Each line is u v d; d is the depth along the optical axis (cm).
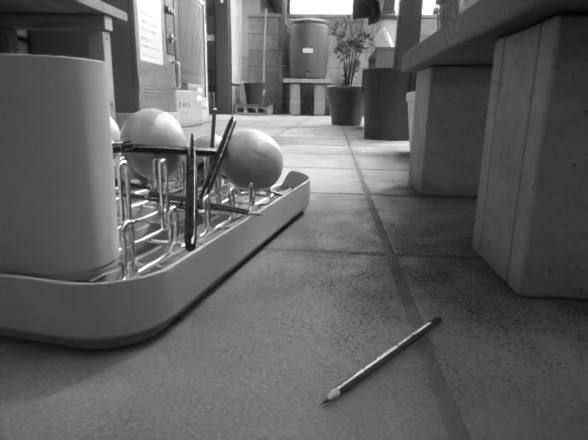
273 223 45.1
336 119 316.2
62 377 23.4
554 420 20.9
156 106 196.3
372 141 180.7
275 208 45.3
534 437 19.8
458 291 35.2
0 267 27.2
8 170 25.8
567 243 33.0
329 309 31.6
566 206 32.4
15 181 26.0
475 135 70.3
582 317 31.3
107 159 28.6
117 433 19.5
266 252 43.4
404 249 45.2
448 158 71.3
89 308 24.3
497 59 40.5
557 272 33.5
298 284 35.9
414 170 78.5
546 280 33.7
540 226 32.9
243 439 19.3
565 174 31.9
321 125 310.9
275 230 45.9
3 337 27.2
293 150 139.7
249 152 47.9
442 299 33.7
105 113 28.1
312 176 89.8
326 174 92.7
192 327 28.7
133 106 179.5
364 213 60.1
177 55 341.0
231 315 30.4
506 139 37.6
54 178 26.2
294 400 21.9
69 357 25.2
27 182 26.0
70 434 19.4
